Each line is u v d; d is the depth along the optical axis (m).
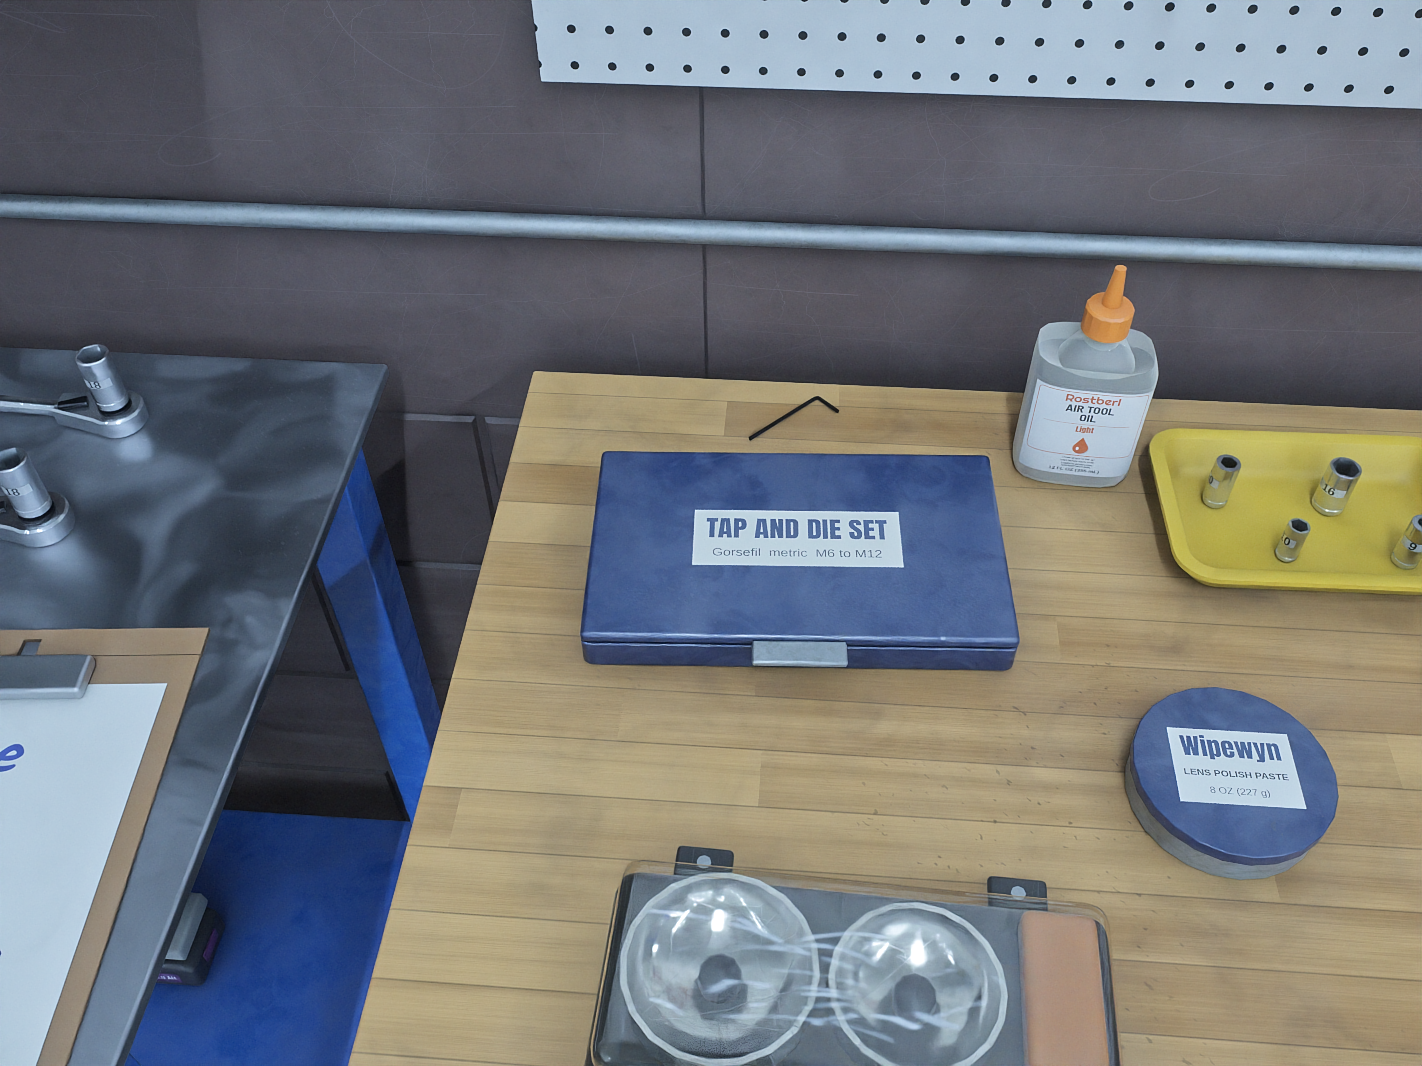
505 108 0.905
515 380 1.094
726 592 0.831
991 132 0.889
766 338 1.039
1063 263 0.964
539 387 1.019
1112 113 0.872
